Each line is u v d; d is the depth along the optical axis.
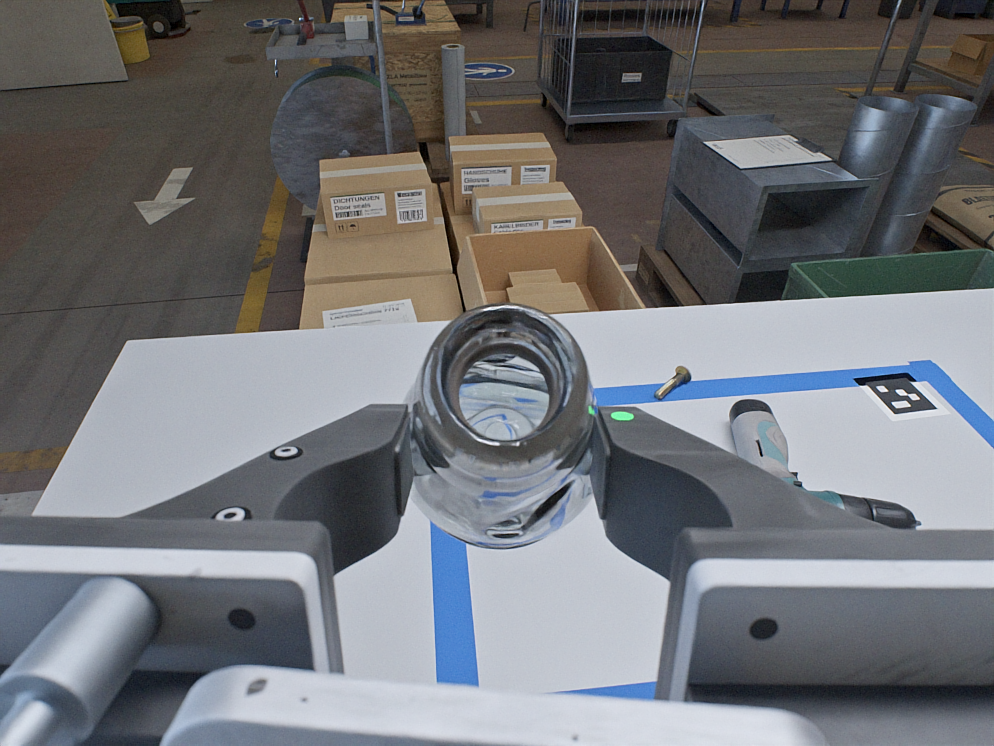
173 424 0.713
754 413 0.669
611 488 0.121
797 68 4.955
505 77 4.693
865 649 0.065
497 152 1.848
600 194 3.069
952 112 1.748
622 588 0.555
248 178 3.221
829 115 3.850
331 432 0.122
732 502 0.096
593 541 0.593
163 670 0.068
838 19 6.547
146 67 4.966
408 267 1.648
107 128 3.836
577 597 0.548
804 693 0.066
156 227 2.798
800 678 0.066
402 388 0.762
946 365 0.798
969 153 3.540
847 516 0.091
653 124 3.877
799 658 0.065
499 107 4.129
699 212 2.089
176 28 6.121
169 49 5.435
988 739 0.060
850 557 0.066
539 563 0.575
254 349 0.822
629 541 0.119
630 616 0.534
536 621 0.531
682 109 3.562
